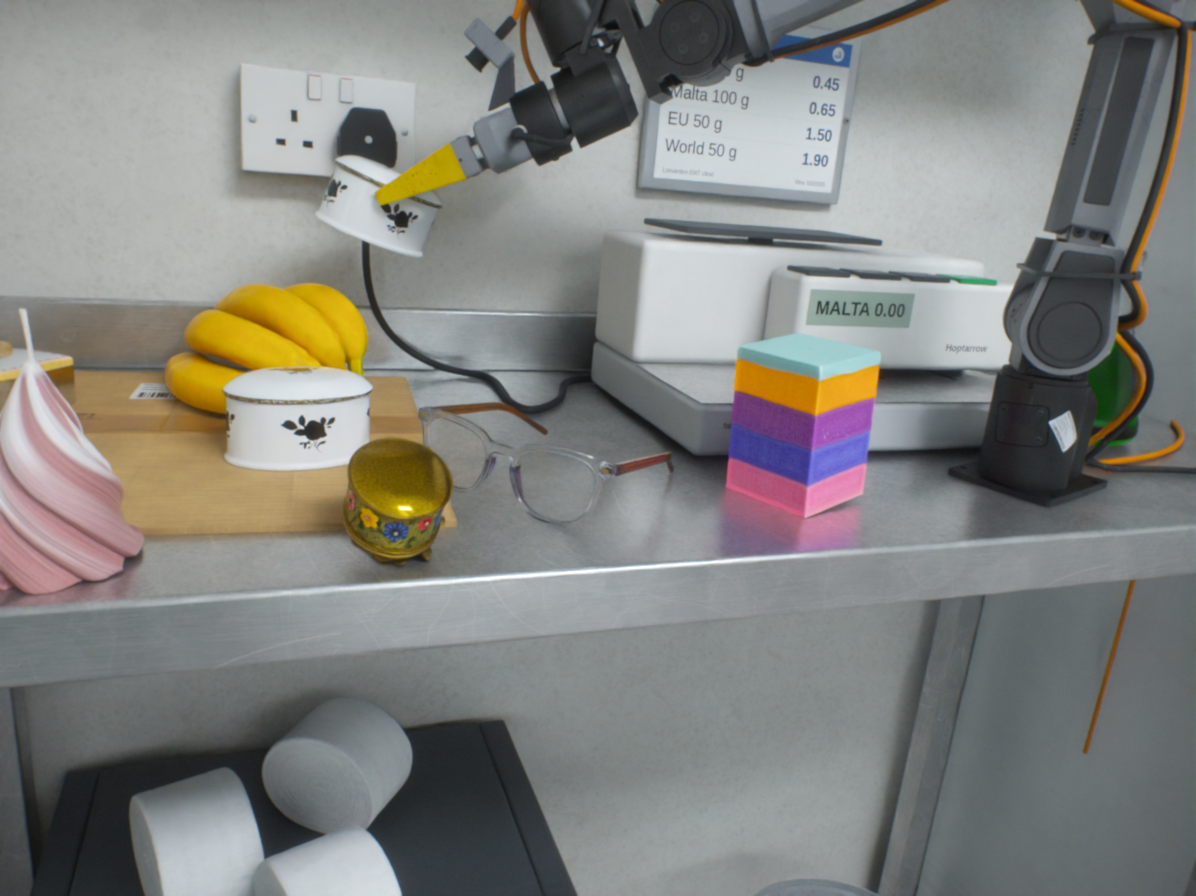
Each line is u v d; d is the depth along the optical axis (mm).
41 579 405
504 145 661
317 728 826
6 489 399
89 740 911
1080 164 611
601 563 488
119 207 781
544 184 896
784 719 1215
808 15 638
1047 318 621
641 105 905
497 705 1058
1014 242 1107
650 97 673
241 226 817
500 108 861
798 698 1212
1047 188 1099
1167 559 634
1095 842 1099
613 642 1086
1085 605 1108
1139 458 780
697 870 1245
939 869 1361
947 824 1343
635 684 1115
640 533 534
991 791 1259
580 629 490
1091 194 611
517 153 674
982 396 772
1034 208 1102
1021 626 1204
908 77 993
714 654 1142
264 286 702
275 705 966
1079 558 604
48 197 761
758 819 1255
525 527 528
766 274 796
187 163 788
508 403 782
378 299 876
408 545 460
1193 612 976
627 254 787
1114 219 612
